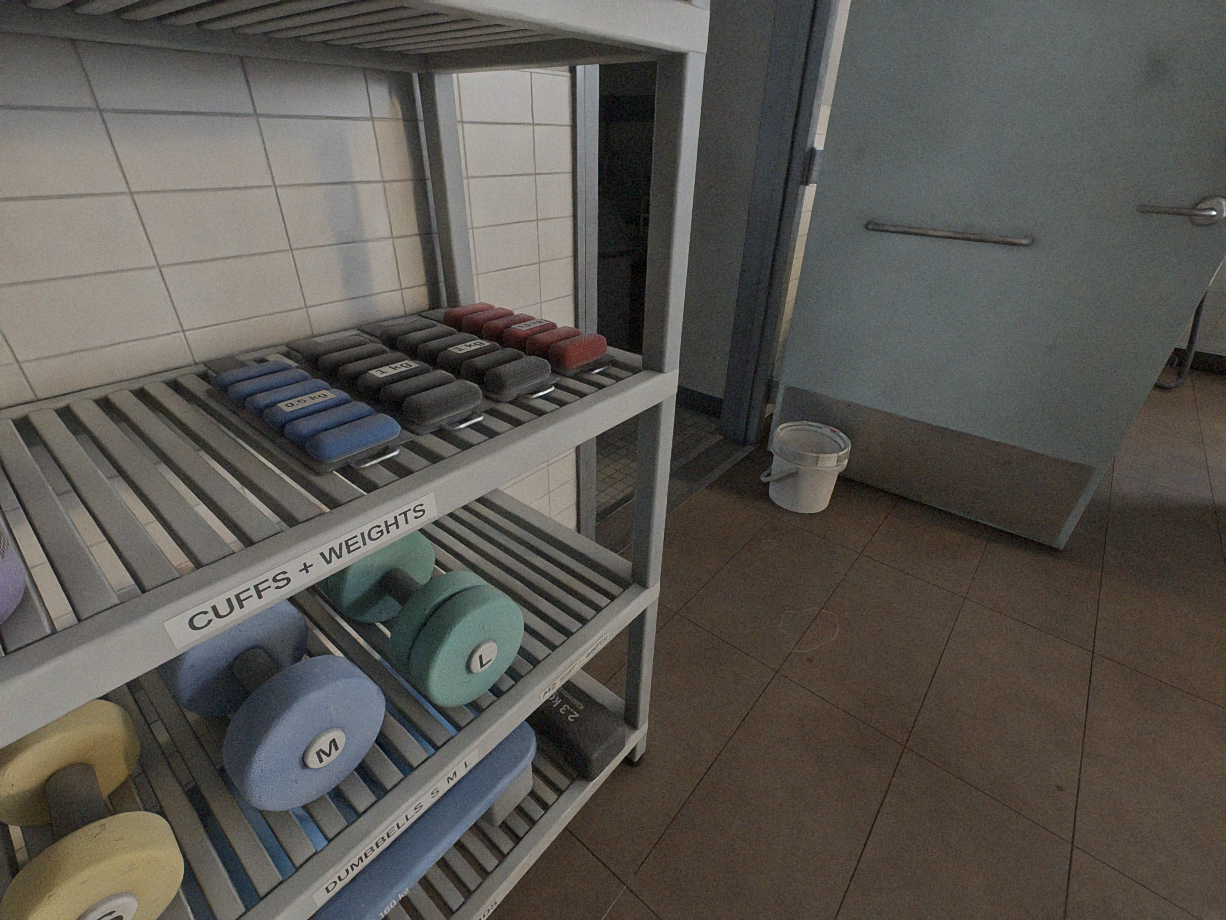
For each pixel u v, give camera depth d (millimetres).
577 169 1096
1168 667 1408
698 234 2305
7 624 338
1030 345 1628
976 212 1585
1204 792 1138
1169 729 1259
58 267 601
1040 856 1030
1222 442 2486
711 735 1224
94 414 582
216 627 378
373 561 769
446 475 493
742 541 1812
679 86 559
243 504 449
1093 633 1502
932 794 1123
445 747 664
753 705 1293
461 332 827
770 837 1049
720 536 1833
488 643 684
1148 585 1669
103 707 600
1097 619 1547
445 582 694
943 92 1527
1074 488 1699
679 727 1239
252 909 523
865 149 1689
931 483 1955
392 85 795
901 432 1950
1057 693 1335
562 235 1140
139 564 386
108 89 584
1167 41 1256
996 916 949
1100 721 1273
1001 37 1416
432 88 783
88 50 565
